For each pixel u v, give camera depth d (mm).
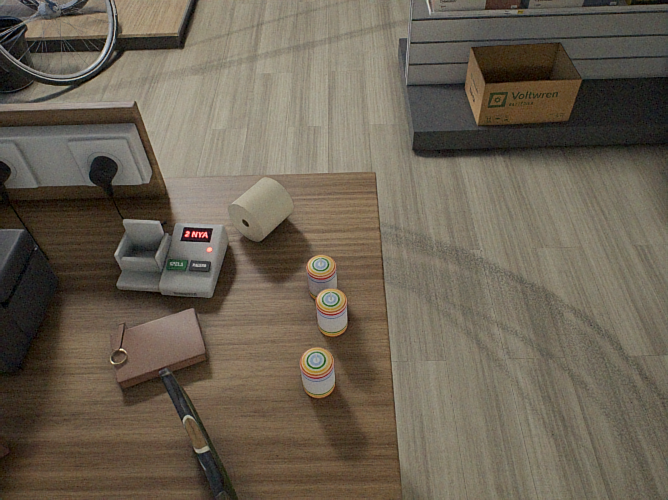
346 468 632
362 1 3354
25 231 734
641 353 1758
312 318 766
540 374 1721
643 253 2022
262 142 2503
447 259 2030
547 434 1598
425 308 1893
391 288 1952
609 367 1730
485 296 1918
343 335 747
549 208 2183
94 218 905
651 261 1997
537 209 2181
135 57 3010
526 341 1798
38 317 760
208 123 2606
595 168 2326
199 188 944
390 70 2854
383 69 2862
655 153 2377
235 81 2830
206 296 785
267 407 683
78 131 810
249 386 702
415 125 2356
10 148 808
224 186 946
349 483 621
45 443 662
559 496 1487
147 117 2651
